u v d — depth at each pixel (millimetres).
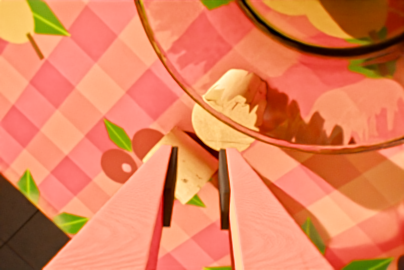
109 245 90
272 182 185
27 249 1526
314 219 186
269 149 179
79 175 218
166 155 140
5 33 195
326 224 186
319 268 86
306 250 92
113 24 176
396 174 166
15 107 212
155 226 100
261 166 183
